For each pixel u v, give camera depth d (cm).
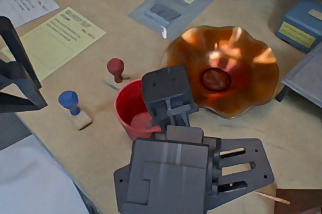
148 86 27.7
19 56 26.7
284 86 53.5
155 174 15.6
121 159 51.1
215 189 16.1
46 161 62.3
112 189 48.3
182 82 26.7
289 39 63.9
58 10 71.9
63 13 71.0
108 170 50.1
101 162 50.8
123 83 57.8
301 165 50.4
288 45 65.2
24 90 22.9
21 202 57.9
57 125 54.8
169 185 15.3
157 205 15.1
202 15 70.7
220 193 26.0
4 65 21.7
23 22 69.4
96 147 52.4
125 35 67.4
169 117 25.6
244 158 26.5
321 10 61.4
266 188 48.3
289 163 50.6
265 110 56.3
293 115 55.7
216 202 25.8
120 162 50.8
